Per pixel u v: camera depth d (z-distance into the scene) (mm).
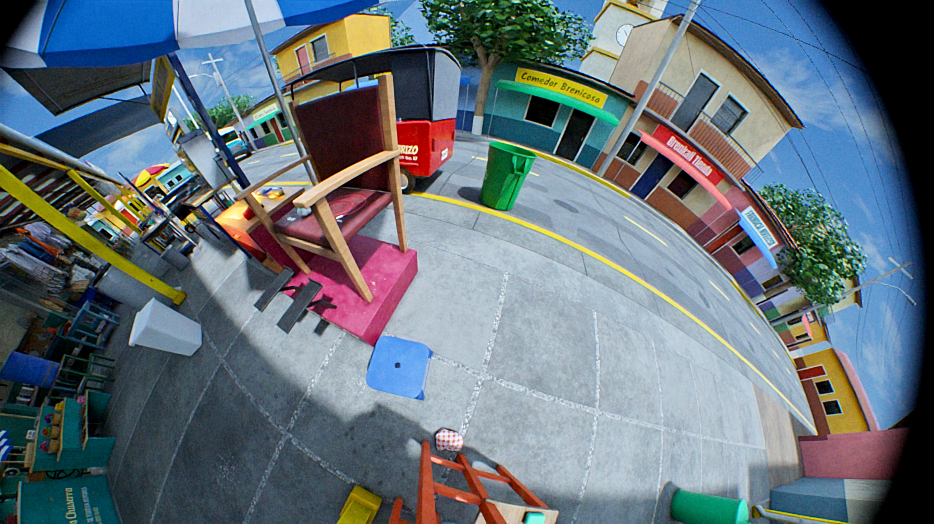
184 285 1321
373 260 1153
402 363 776
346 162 693
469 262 1513
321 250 670
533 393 961
